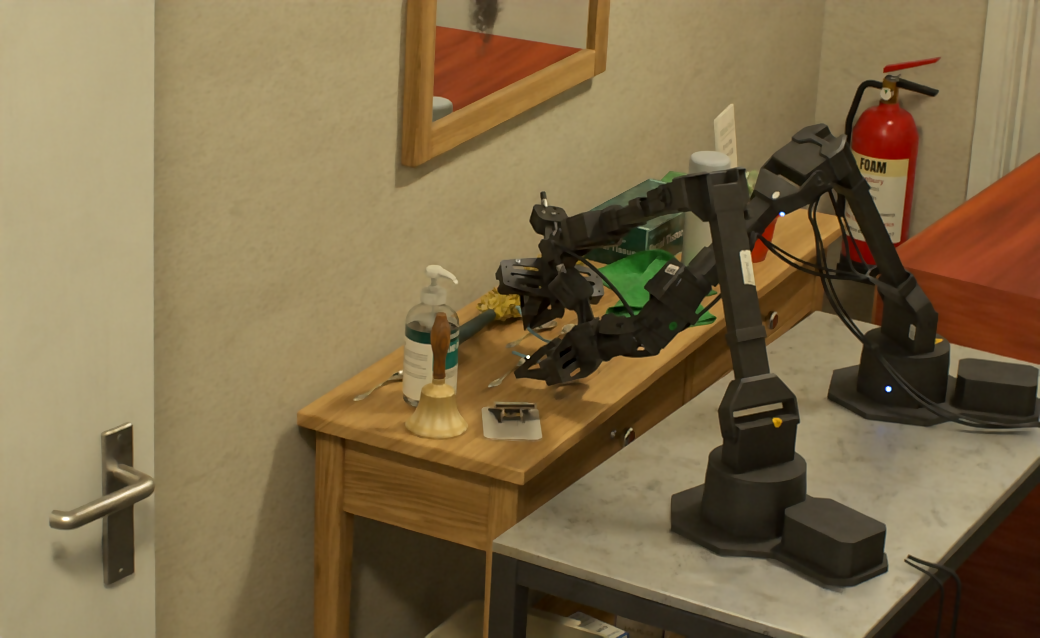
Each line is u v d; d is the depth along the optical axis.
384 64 3.378
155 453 3.061
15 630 2.538
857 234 4.896
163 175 2.949
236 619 3.328
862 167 4.850
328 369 3.415
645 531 3.092
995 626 4.197
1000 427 3.428
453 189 3.643
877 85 4.845
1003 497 3.249
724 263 3.073
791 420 3.088
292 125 3.194
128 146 2.493
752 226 3.293
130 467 2.588
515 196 3.837
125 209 2.513
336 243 3.362
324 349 3.394
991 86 4.815
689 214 3.834
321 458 3.362
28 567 2.530
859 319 5.115
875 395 3.489
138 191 2.521
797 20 4.818
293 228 3.251
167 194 2.966
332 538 3.395
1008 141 4.868
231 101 3.050
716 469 3.076
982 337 4.060
